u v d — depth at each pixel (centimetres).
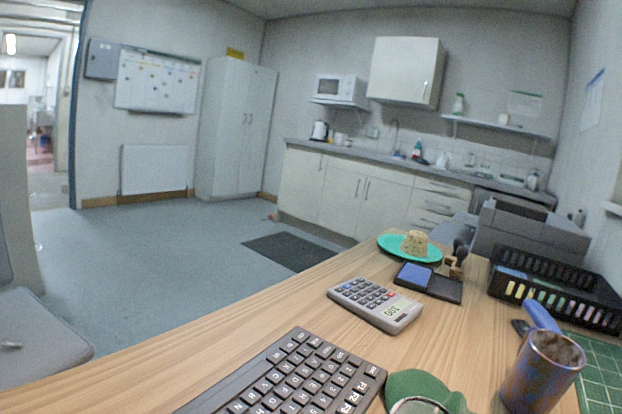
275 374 28.2
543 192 203.6
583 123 125.4
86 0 185.2
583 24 130.0
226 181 340.5
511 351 38.0
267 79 345.0
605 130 89.6
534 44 193.1
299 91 342.1
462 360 36.0
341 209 257.4
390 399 27.6
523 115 209.6
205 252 213.2
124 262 173.2
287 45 344.8
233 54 338.3
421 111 262.5
